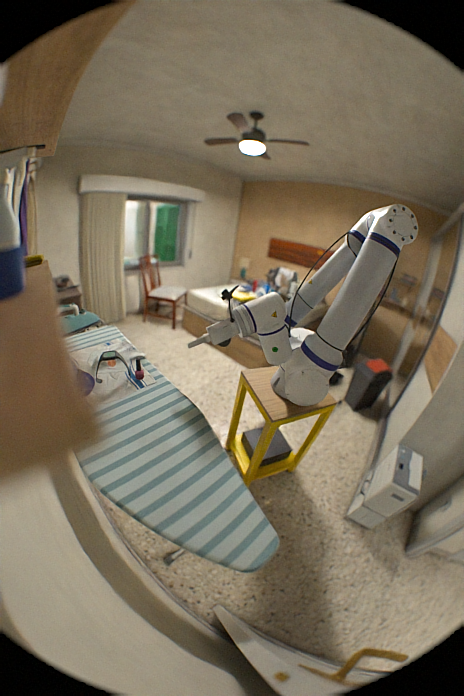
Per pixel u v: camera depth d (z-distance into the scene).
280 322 0.668
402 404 1.385
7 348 0.078
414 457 0.792
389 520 0.854
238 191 3.610
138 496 0.337
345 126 0.969
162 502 0.337
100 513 0.703
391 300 2.441
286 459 1.228
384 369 1.698
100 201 1.957
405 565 0.496
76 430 0.059
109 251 2.393
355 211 2.450
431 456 0.776
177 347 2.561
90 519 0.480
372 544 0.731
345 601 0.427
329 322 0.613
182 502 0.346
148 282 3.229
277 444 1.219
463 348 0.595
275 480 1.227
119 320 3.027
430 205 1.557
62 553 0.162
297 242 3.326
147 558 0.678
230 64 0.485
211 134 1.688
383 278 0.489
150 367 0.720
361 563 0.633
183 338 2.779
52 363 0.078
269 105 0.974
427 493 0.780
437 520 0.545
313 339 0.665
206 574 0.656
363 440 1.551
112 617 0.099
